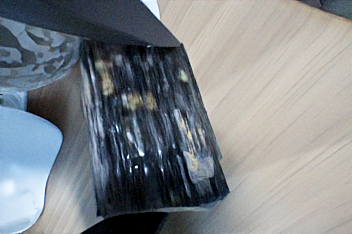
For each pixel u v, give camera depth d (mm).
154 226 81
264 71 79
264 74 79
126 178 65
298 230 71
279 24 76
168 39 62
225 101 89
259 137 79
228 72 89
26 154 212
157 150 66
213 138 74
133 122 67
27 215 229
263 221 78
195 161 66
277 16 77
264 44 79
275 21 77
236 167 85
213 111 93
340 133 64
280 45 76
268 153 77
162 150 66
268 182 77
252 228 80
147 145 65
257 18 82
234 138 86
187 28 105
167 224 109
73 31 51
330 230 66
